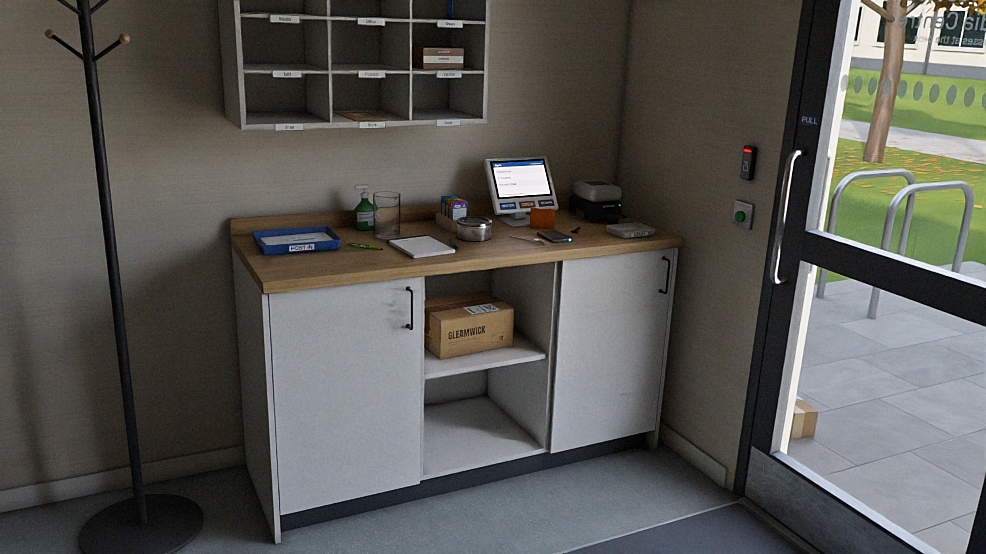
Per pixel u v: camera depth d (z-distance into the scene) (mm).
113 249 2403
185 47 2608
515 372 3215
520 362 2920
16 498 2771
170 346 2864
